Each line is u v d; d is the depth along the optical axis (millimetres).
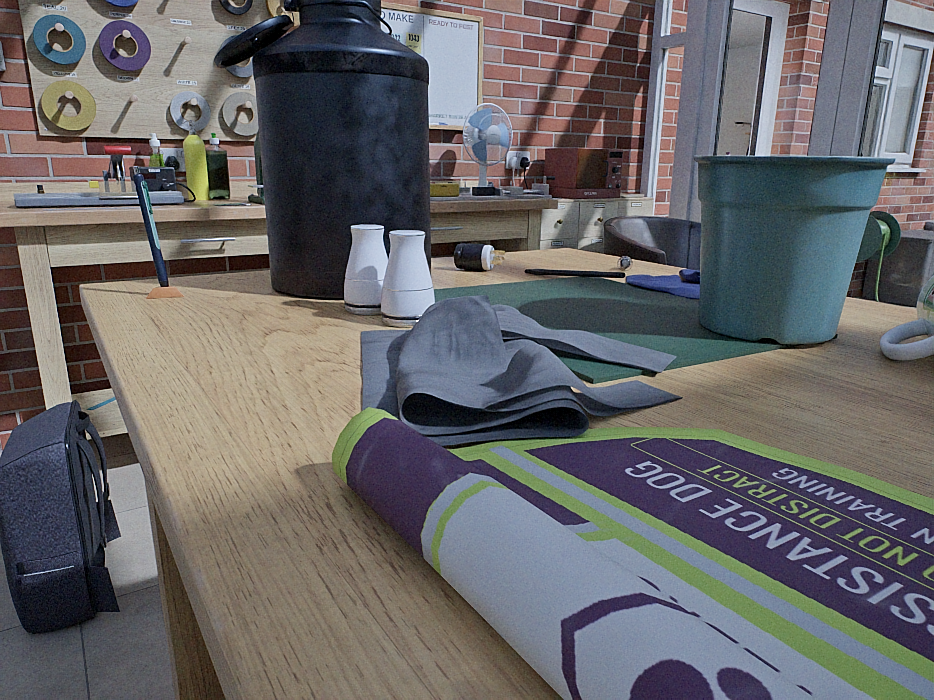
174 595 875
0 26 2135
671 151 3934
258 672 208
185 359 525
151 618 1567
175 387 462
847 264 565
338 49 680
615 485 323
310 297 766
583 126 3529
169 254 2105
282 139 718
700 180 603
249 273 917
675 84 3821
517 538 217
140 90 2375
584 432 388
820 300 565
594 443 373
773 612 233
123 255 2034
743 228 563
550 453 357
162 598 913
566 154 3243
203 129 2518
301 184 721
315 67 684
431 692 201
